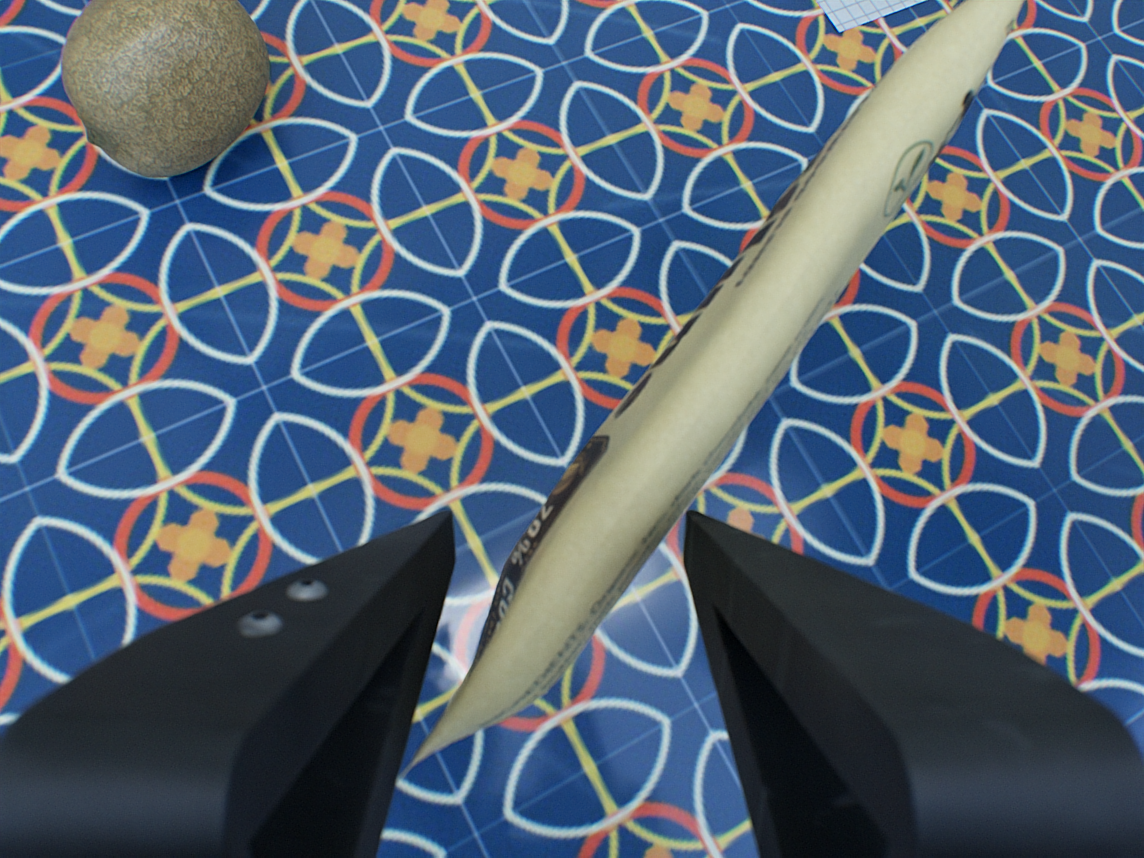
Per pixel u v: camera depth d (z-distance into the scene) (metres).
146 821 0.068
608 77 0.269
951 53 0.137
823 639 0.090
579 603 0.127
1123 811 0.068
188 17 0.204
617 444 0.136
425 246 0.244
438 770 0.203
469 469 0.226
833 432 0.243
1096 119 0.290
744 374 0.130
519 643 0.125
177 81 0.205
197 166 0.230
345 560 0.115
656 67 0.273
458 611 0.215
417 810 0.200
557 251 0.249
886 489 0.240
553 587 0.126
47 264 0.228
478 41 0.267
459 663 0.211
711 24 0.281
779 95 0.276
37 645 0.200
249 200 0.241
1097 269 0.272
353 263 0.239
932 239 0.267
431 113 0.257
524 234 0.249
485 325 0.239
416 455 0.225
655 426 0.129
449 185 0.250
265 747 0.075
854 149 0.136
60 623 0.202
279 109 0.251
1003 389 0.254
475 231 0.247
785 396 0.244
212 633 0.090
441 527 0.135
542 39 0.270
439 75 0.261
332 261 0.239
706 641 0.133
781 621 0.098
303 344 0.230
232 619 0.094
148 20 0.200
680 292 0.250
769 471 0.237
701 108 0.270
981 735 0.071
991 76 0.290
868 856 0.101
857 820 0.105
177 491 0.215
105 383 0.220
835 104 0.278
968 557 0.237
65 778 0.068
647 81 0.271
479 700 0.123
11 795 0.068
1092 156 0.285
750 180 0.264
